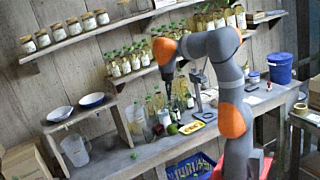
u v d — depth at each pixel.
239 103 1.385
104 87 2.023
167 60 1.557
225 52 1.227
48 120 1.761
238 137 1.574
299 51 3.696
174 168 2.459
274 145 3.011
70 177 1.822
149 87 2.167
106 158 1.892
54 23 1.682
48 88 1.861
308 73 3.970
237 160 1.585
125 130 1.828
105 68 1.960
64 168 1.772
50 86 1.861
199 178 2.236
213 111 2.035
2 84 1.722
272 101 2.029
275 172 2.678
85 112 1.693
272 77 2.219
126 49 1.957
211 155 2.759
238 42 1.251
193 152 2.646
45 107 1.912
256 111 2.006
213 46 1.222
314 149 2.782
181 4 1.685
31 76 1.778
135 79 2.091
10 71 1.706
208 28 1.911
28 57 1.481
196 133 1.857
